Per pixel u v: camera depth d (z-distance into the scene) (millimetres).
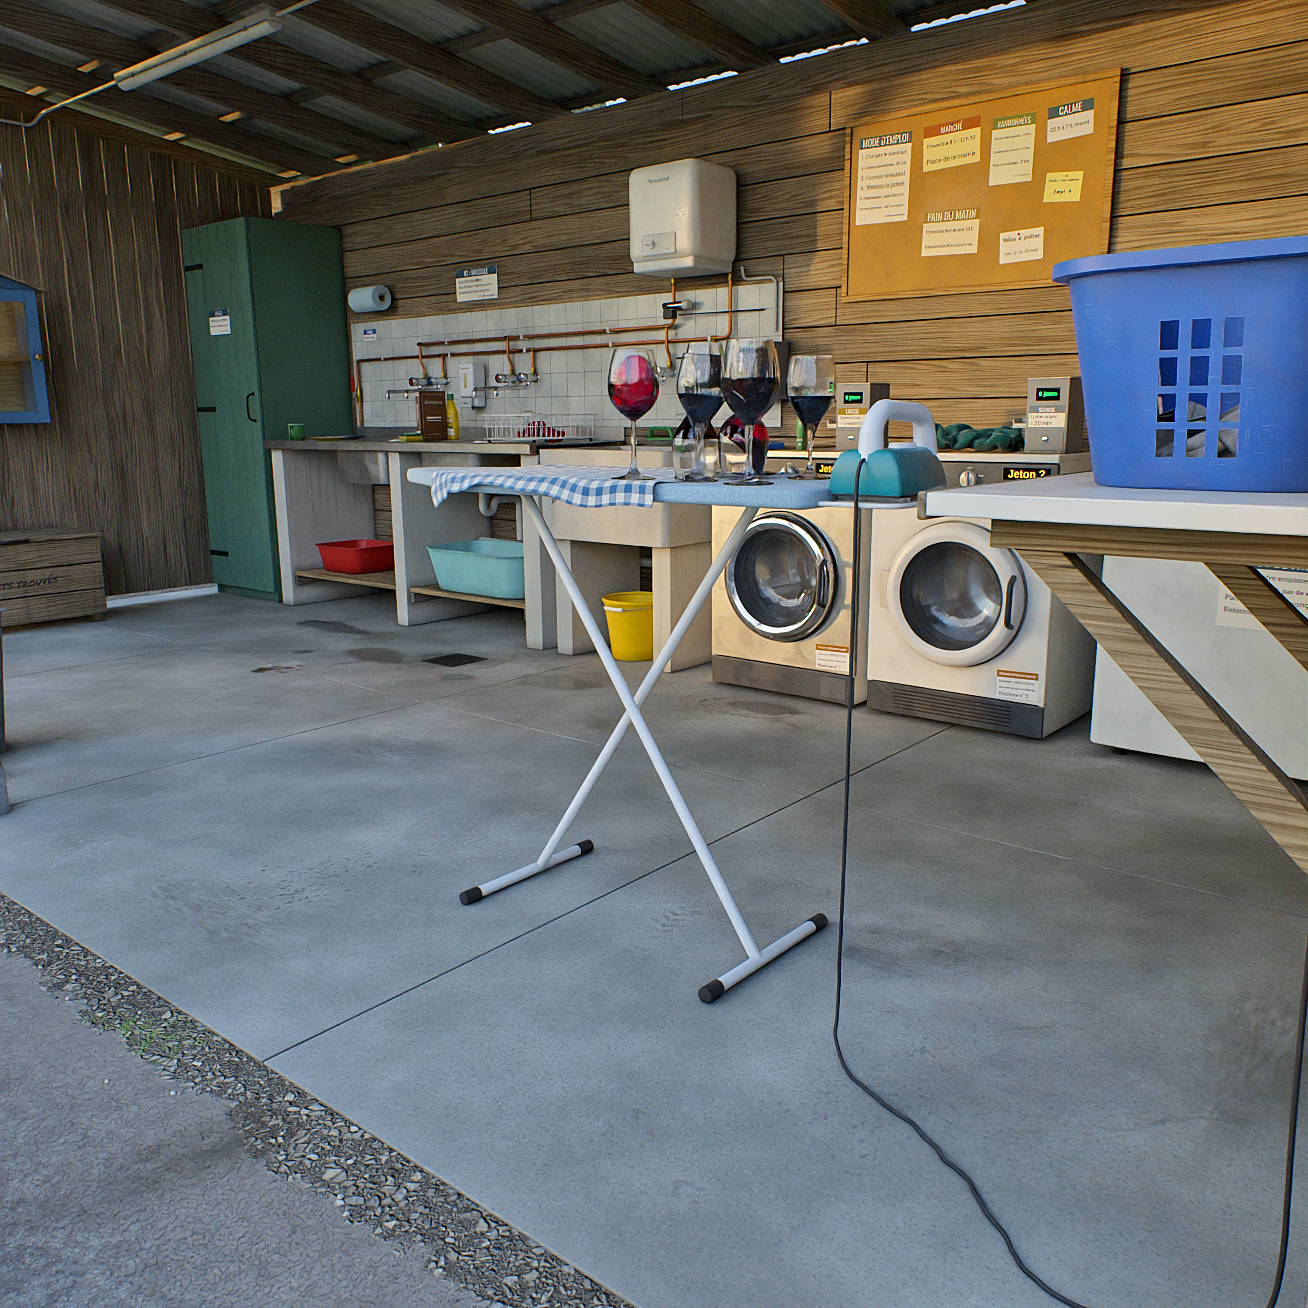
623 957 2084
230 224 5767
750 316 4513
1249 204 3341
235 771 3204
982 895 2337
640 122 4763
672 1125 1591
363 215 5973
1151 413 1325
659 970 2034
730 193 4398
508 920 2242
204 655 4778
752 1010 1895
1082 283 1345
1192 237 3453
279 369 5935
